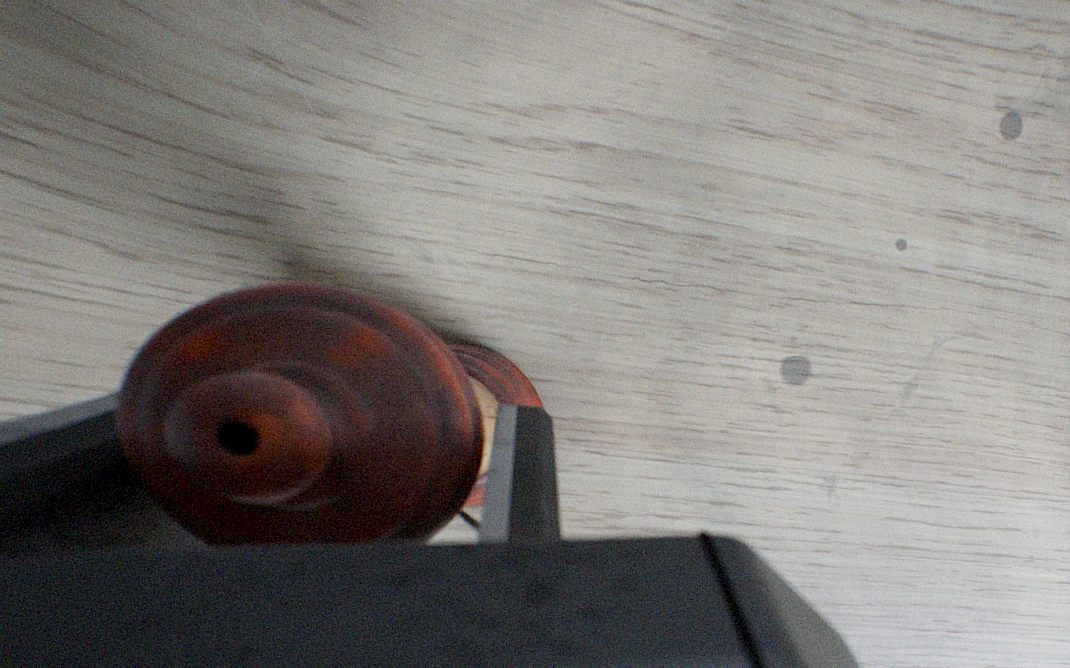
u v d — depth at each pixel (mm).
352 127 187
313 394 72
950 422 240
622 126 203
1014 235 237
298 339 75
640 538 50
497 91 194
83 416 84
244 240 185
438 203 194
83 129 178
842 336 227
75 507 73
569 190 202
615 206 205
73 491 72
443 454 83
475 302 199
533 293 203
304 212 187
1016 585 254
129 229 181
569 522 213
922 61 222
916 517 241
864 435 233
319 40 184
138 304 182
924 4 220
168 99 180
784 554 231
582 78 199
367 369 77
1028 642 258
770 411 224
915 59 221
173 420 62
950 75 225
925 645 248
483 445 94
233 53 181
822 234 221
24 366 180
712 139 209
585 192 203
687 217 210
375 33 187
